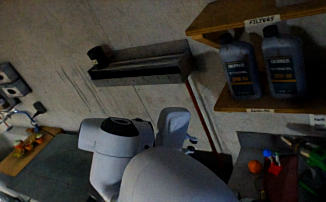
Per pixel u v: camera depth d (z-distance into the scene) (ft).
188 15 3.249
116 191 1.694
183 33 3.453
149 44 3.855
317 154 2.875
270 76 2.657
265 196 3.467
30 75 6.249
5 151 9.145
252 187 3.697
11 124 9.339
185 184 0.933
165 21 3.465
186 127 2.354
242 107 2.898
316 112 2.488
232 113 3.961
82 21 4.211
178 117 2.299
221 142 4.519
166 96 4.422
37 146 7.078
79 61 4.951
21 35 5.315
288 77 2.557
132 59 4.202
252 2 2.492
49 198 5.179
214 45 2.975
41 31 4.907
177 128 2.330
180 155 1.140
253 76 2.741
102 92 5.262
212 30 2.448
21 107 7.842
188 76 3.543
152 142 2.250
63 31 4.601
